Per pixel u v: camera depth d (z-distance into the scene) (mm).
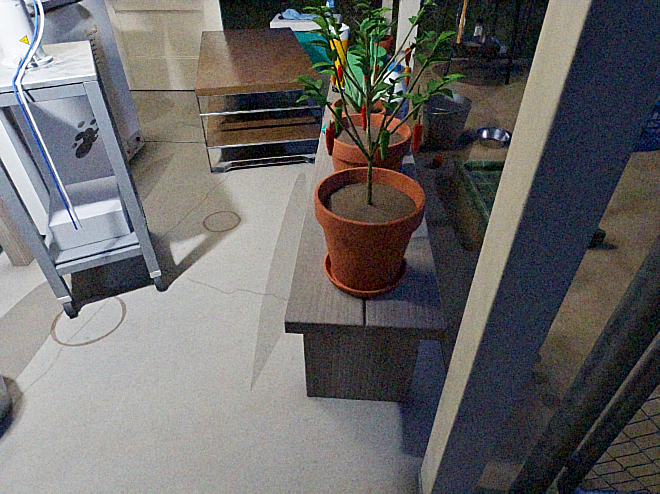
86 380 1280
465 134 2642
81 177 1902
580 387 692
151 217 1952
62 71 1133
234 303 1526
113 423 1173
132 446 1123
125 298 1548
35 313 1493
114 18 2987
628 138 410
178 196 2093
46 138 1678
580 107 395
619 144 415
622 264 1679
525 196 459
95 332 1425
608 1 343
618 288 1574
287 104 2610
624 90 384
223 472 1070
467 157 2400
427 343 1383
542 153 426
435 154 2431
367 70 795
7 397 1194
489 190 2007
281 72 2183
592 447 799
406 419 1178
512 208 494
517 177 483
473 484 867
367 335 872
